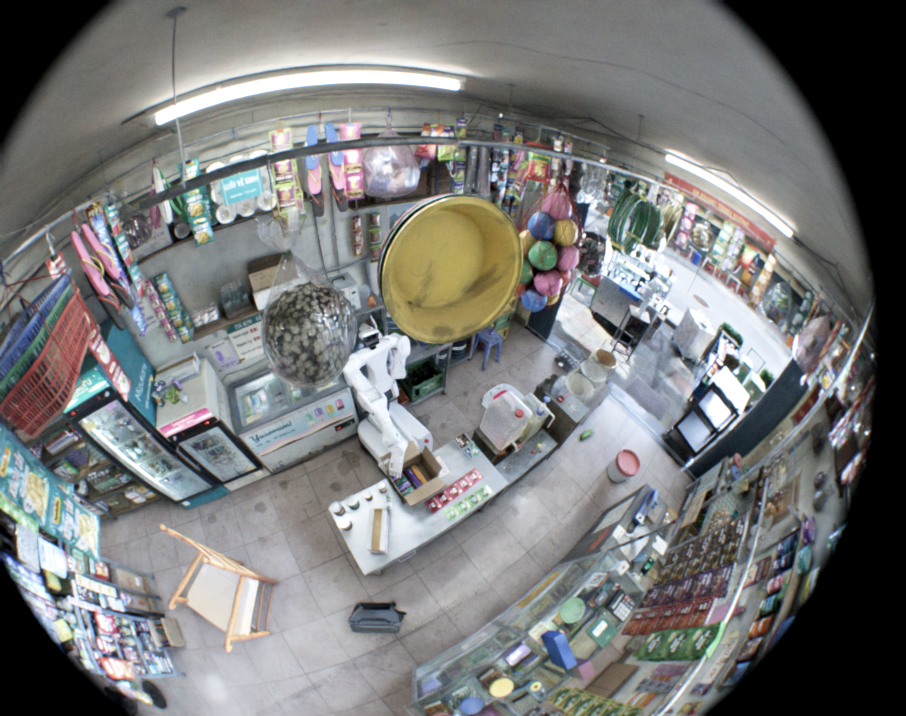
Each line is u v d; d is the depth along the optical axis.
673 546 1.490
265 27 0.231
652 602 0.488
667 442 2.638
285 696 0.878
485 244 0.672
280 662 1.152
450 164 1.523
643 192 1.782
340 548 2.048
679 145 0.809
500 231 0.595
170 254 1.395
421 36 0.403
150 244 1.121
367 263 2.375
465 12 0.258
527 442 2.394
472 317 0.711
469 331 0.699
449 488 1.784
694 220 1.606
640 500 1.560
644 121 0.719
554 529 2.127
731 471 1.361
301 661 1.205
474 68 0.682
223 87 0.470
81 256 0.377
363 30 0.349
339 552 2.020
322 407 2.305
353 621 1.449
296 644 1.324
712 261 1.457
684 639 0.194
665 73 0.219
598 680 0.838
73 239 0.336
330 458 2.704
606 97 0.618
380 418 1.598
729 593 0.544
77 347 0.295
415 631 1.524
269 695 0.840
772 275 0.995
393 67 0.696
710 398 2.295
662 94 0.335
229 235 1.605
